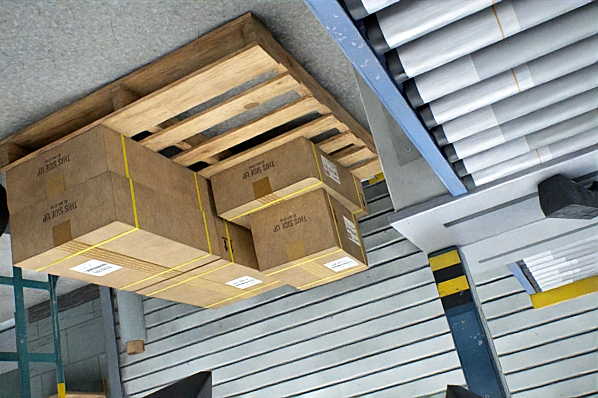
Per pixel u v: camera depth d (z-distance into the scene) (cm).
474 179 118.4
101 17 189.2
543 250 176.1
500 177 118.5
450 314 147.9
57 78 209.7
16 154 234.4
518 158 115.8
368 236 320.7
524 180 122.6
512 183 122.7
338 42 71.7
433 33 77.2
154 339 353.9
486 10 75.2
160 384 345.7
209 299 303.6
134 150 228.0
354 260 272.5
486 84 89.2
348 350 310.0
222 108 224.0
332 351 312.9
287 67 215.0
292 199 262.0
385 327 305.8
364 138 278.1
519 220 145.6
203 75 204.3
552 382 273.4
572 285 231.6
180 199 244.3
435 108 91.5
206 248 246.8
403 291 308.1
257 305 335.6
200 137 255.1
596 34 85.0
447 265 150.9
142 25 196.1
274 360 323.4
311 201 258.8
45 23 186.4
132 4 187.2
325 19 67.5
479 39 76.2
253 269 277.2
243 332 334.0
